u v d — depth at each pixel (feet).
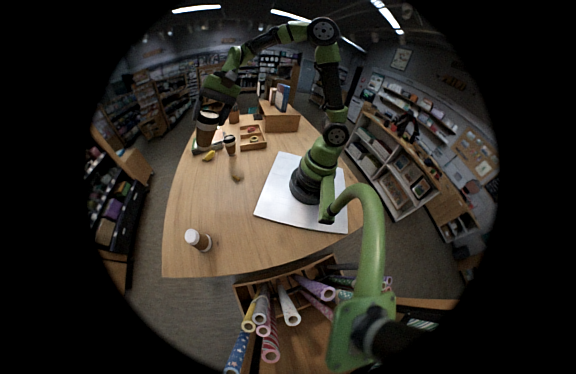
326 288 0.728
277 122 2.419
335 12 3.629
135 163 2.154
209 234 1.045
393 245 3.455
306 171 1.274
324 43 0.421
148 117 3.847
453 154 3.455
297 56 11.825
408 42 3.018
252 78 13.279
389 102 7.868
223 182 1.537
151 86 2.904
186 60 6.699
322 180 1.205
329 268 1.864
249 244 1.104
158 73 5.467
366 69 8.459
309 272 2.488
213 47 7.210
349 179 2.016
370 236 0.288
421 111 5.177
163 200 2.971
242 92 13.399
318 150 1.101
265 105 2.625
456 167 3.334
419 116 5.512
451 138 3.385
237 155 1.926
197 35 5.006
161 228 2.320
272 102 2.596
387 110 8.406
